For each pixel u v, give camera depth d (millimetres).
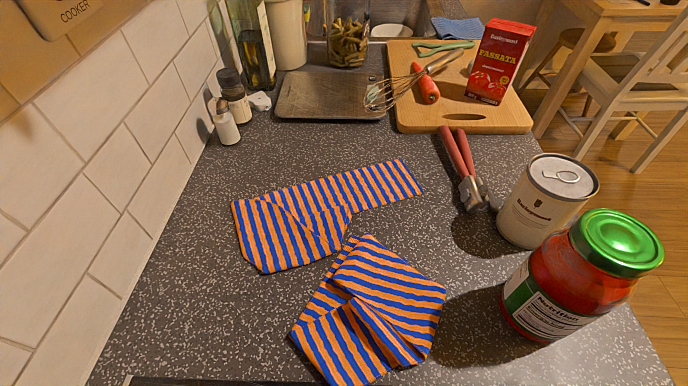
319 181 513
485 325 366
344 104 629
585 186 364
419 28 1114
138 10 401
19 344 269
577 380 331
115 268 372
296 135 594
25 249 271
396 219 465
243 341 356
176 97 488
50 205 291
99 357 347
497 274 408
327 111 613
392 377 332
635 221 264
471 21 904
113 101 363
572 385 328
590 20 1500
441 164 541
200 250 433
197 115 553
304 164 543
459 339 356
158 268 416
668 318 1256
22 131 266
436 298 377
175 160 489
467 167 511
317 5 1113
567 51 2153
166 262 422
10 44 256
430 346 343
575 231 265
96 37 338
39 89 279
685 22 1172
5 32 253
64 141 304
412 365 339
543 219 383
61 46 299
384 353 345
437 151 563
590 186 364
